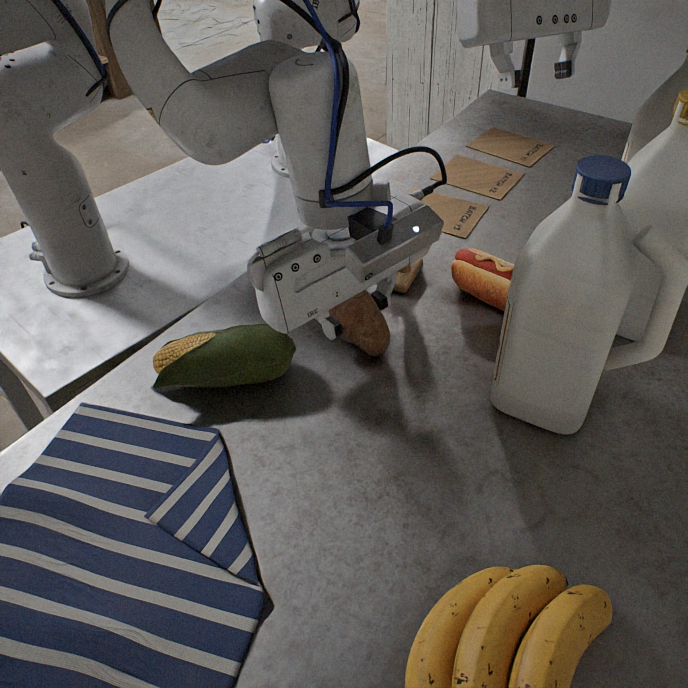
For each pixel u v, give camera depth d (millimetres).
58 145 801
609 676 428
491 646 385
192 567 485
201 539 500
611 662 434
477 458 560
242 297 731
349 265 502
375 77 3236
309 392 620
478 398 613
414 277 744
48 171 795
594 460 558
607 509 522
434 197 894
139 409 605
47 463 557
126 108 2959
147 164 2550
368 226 516
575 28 672
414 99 2152
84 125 2821
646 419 592
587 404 549
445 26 1935
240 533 499
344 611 460
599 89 1161
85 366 807
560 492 534
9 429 1541
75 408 607
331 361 652
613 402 608
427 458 560
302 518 517
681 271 458
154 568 485
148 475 548
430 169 958
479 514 518
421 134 2220
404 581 477
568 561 488
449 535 505
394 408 604
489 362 649
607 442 573
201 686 423
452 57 1982
